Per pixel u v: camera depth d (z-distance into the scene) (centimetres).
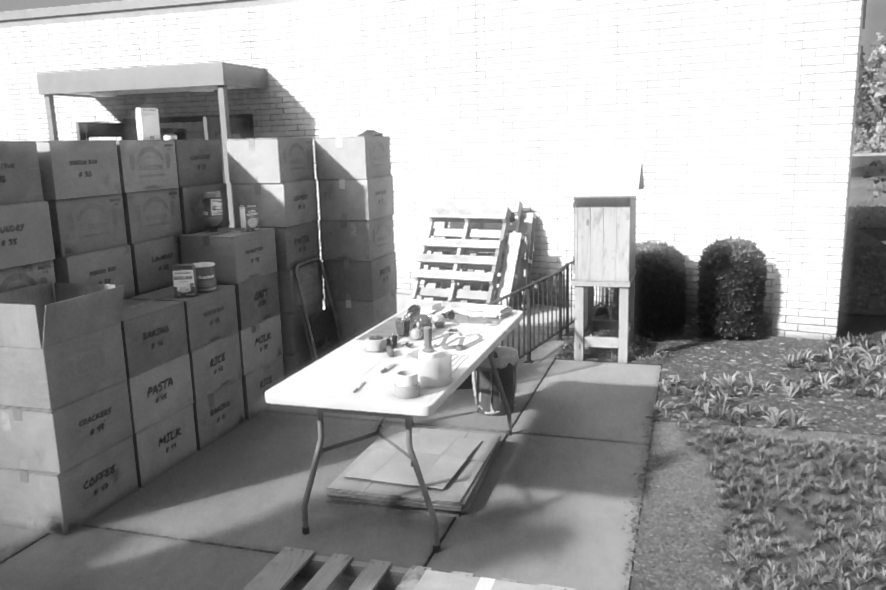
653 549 340.1
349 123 924.5
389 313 624.0
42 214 401.9
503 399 474.4
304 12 925.4
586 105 793.2
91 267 435.3
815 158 652.3
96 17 1019.9
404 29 868.9
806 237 665.6
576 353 633.2
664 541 347.0
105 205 446.1
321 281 597.1
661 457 437.8
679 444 455.5
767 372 586.8
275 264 543.4
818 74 639.0
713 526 359.0
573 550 342.2
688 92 745.5
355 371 360.0
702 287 679.7
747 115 725.7
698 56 735.5
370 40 891.0
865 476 407.3
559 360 637.0
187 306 450.6
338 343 595.1
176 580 327.1
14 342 355.4
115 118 1041.7
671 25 741.3
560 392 556.3
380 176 596.5
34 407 359.5
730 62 723.9
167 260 498.5
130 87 916.8
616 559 334.0
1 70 1081.5
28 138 1090.5
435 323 439.1
